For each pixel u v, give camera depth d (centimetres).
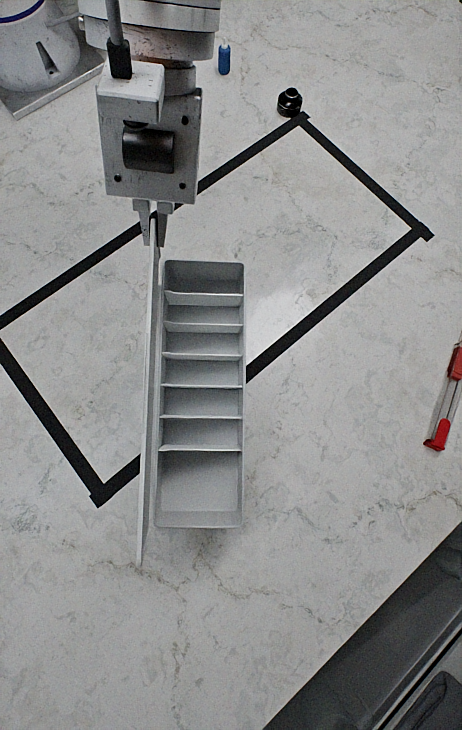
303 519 56.8
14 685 50.6
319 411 61.2
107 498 57.1
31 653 51.7
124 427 60.1
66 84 76.9
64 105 77.4
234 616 53.2
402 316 66.0
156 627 52.7
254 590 54.1
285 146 75.5
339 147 75.6
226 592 54.0
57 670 51.2
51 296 65.9
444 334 65.2
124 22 24.2
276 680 51.3
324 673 95.6
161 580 54.3
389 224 71.0
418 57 82.5
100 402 61.1
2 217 70.0
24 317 64.8
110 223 70.1
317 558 55.4
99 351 63.4
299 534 56.2
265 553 55.5
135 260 68.1
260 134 76.2
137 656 51.8
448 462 59.4
